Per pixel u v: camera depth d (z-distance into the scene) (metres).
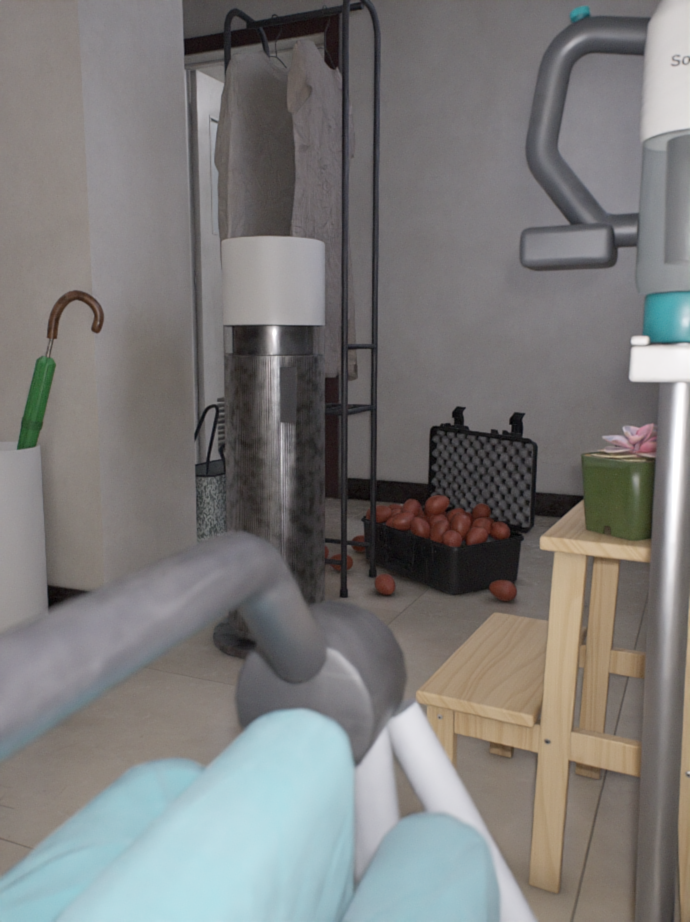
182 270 2.281
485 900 0.292
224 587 0.253
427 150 3.471
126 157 2.042
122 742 1.504
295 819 0.266
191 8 3.838
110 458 2.051
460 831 0.313
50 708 0.180
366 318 3.681
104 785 1.361
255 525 1.878
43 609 2.005
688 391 0.699
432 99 3.435
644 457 1.022
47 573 2.133
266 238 1.779
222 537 0.274
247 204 2.251
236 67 2.181
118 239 2.031
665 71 0.656
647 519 1.006
